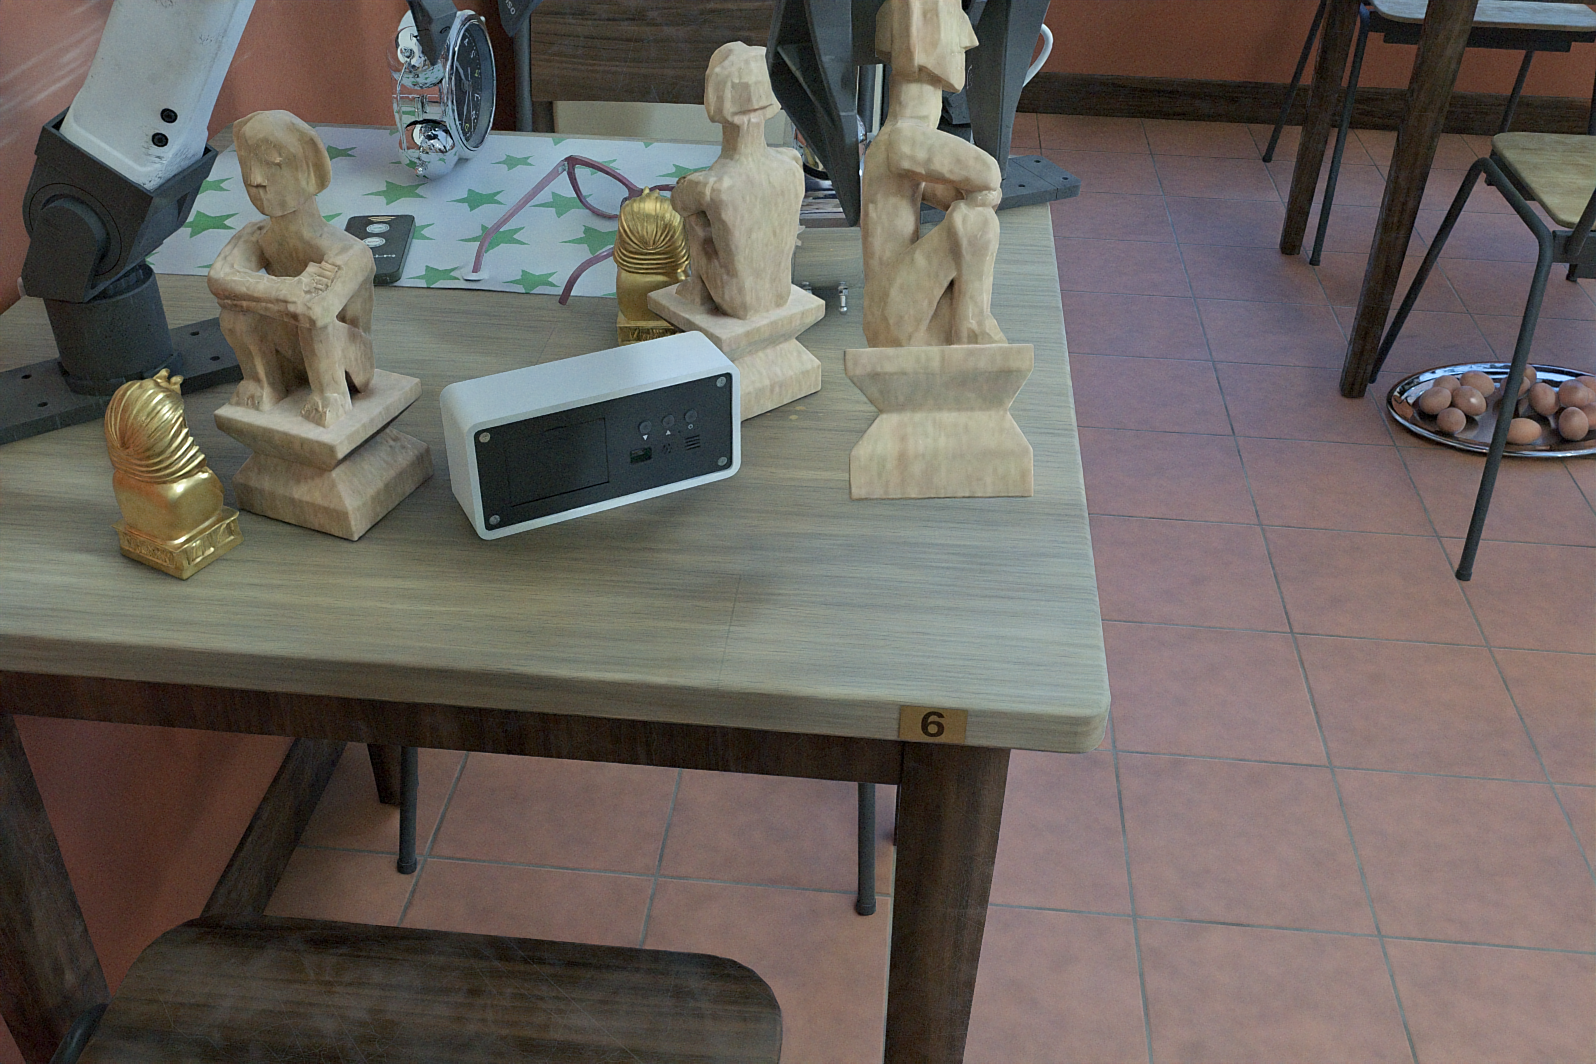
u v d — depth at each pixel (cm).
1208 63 346.1
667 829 161.6
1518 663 187.0
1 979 92.5
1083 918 152.1
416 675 68.6
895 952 82.4
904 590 73.1
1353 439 232.0
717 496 79.8
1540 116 344.6
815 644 69.5
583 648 69.1
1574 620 194.5
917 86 58.6
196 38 73.1
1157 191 316.0
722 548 75.9
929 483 57.7
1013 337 95.7
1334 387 245.8
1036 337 95.7
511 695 68.7
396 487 78.1
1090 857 159.0
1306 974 146.6
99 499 78.8
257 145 67.6
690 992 88.2
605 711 68.7
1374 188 319.5
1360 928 151.4
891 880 156.0
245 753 146.1
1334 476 223.0
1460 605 196.9
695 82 157.1
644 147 122.9
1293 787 168.2
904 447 57.8
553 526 77.3
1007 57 59.6
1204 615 194.3
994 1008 142.8
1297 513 214.5
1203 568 203.0
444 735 78.1
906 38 56.9
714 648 69.2
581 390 74.9
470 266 103.0
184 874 134.7
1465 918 152.7
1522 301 274.2
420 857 157.7
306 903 152.3
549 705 68.8
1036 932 150.5
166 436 69.7
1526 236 299.3
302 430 73.4
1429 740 175.0
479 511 74.9
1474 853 160.2
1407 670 185.6
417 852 158.3
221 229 108.0
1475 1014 142.8
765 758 76.8
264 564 74.2
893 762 76.1
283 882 154.5
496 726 77.4
